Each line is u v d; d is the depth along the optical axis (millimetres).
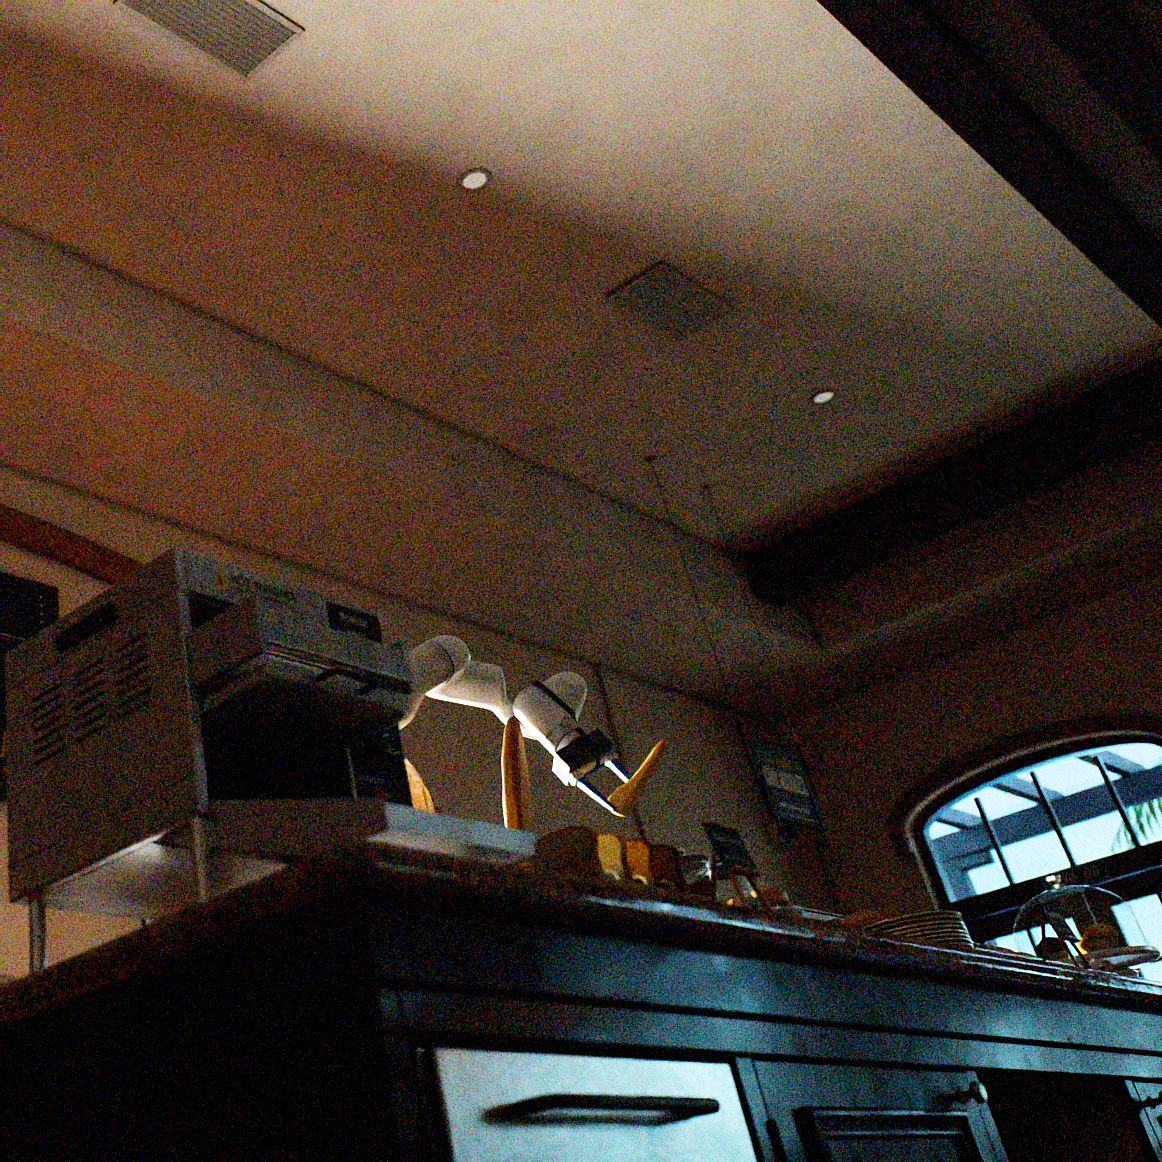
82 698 2070
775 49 5180
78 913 5080
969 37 5244
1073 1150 2715
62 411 5698
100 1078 1732
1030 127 5314
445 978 1542
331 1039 1500
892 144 5679
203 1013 1628
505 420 7022
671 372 6843
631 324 6480
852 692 9324
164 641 1983
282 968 1566
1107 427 7328
